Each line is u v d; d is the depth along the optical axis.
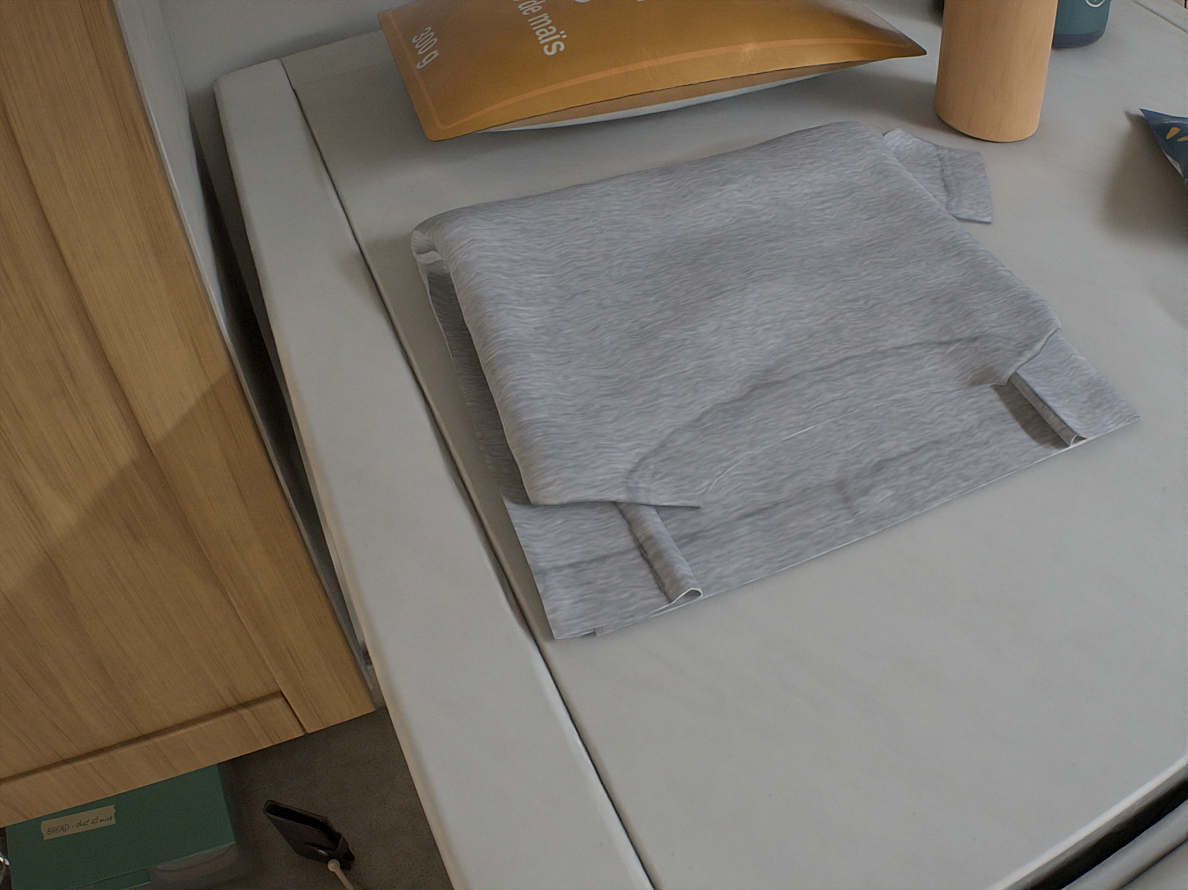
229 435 0.456
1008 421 0.350
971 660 0.287
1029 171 0.469
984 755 0.265
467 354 0.392
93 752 0.577
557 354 0.381
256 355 0.623
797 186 0.444
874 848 0.250
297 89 0.589
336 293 0.435
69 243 0.361
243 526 0.496
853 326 0.388
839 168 0.449
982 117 0.479
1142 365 0.367
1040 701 0.274
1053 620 0.293
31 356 0.392
